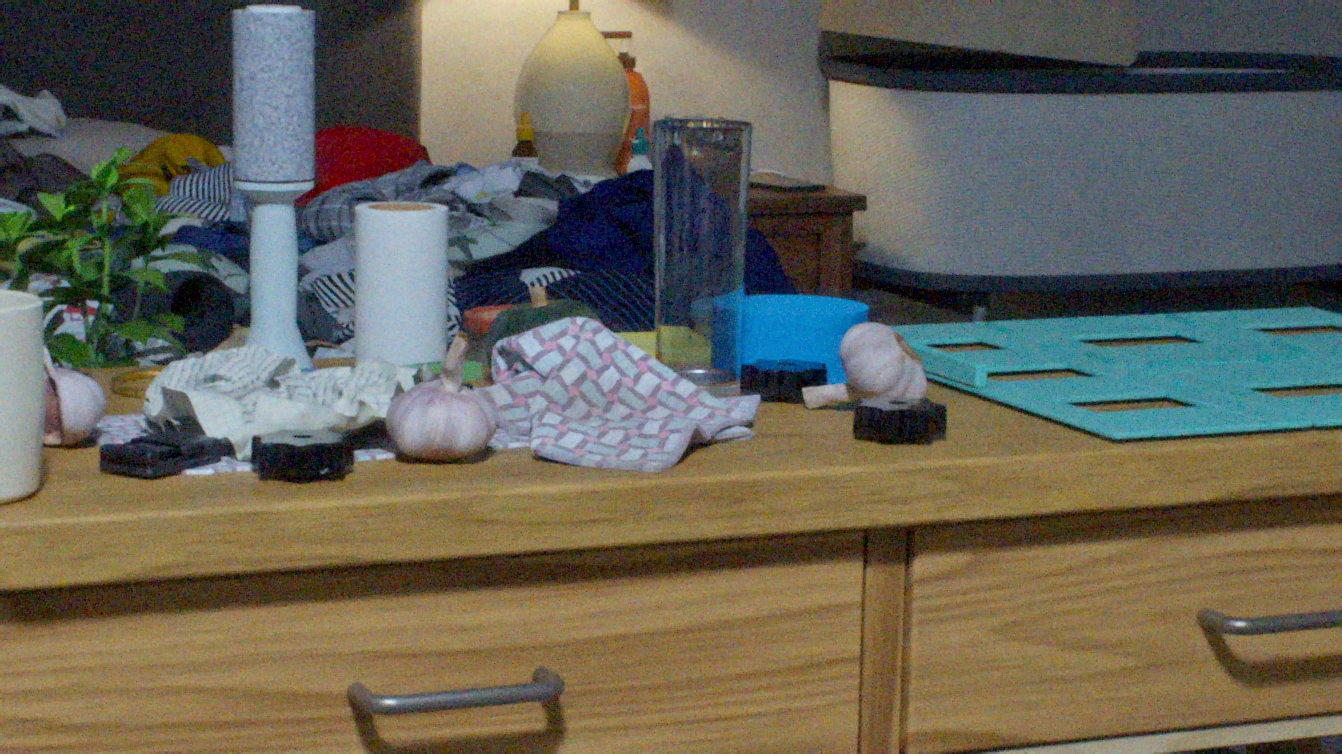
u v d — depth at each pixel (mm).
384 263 1929
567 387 1741
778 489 1664
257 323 1933
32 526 1509
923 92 4222
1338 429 1820
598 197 3036
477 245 3176
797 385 1861
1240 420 1805
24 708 1542
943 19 4173
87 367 2140
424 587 1615
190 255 2263
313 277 3082
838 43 4608
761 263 3074
